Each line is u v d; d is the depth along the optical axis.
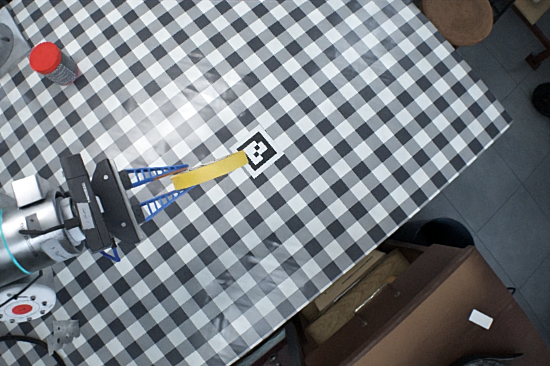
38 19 0.777
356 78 0.756
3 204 0.459
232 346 0.686
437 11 1.065
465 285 0.570
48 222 0.372
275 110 0.747
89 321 0.690
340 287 1.082
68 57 0.718
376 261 1.047
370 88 0.754
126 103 0.749
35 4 0.783
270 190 0.725
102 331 0.688
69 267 0.704
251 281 0.702
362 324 0.649
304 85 0.754
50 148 0.736
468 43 1.056
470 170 1.555
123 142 0.738
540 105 1.547
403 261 0.963
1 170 0.730
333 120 0.744
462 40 1.054
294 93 0.752
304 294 0.699
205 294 0.699
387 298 0.673
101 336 0.686
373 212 0.720
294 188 0.726
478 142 0.739
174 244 0.711
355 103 0.749
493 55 1.629
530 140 1.574
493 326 0.560
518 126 1.583
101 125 0.743
